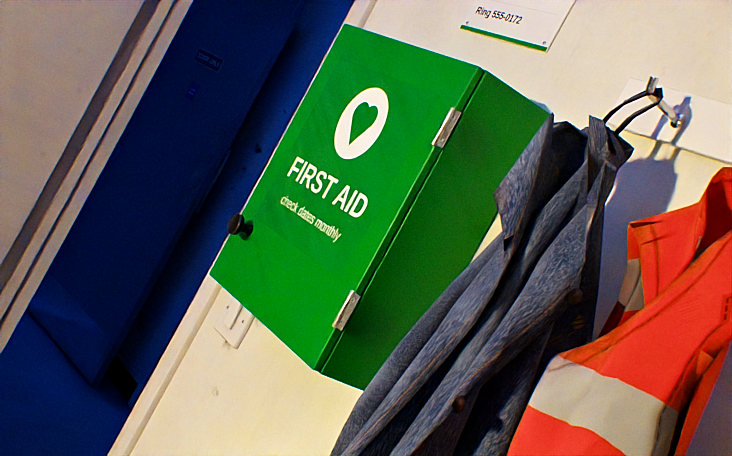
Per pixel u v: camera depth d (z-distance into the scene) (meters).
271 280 1.441
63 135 2.570
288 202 1.484
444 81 1.323
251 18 5.156
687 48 1.241
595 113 1.309
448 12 1.623
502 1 1.527
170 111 5.374
